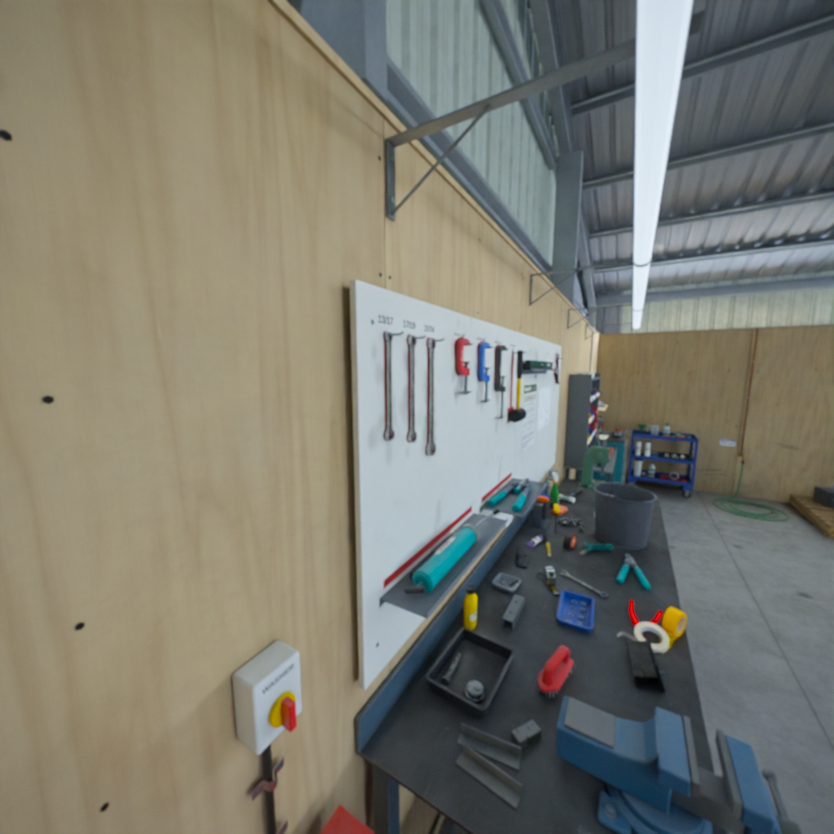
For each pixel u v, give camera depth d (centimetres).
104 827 44.1
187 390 48.7
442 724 93.7
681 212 402.4
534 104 245.9
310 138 63.2
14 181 34.0
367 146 76.0
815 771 165.3
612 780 76.3
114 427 42.0
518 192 251.6
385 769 83.1
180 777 51.6
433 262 103.7
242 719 57.0
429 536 106.0
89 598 41.2
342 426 75.6
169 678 49.3
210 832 56.3
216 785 56.6
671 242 454.5
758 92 272.5
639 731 78.8
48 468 37.5
